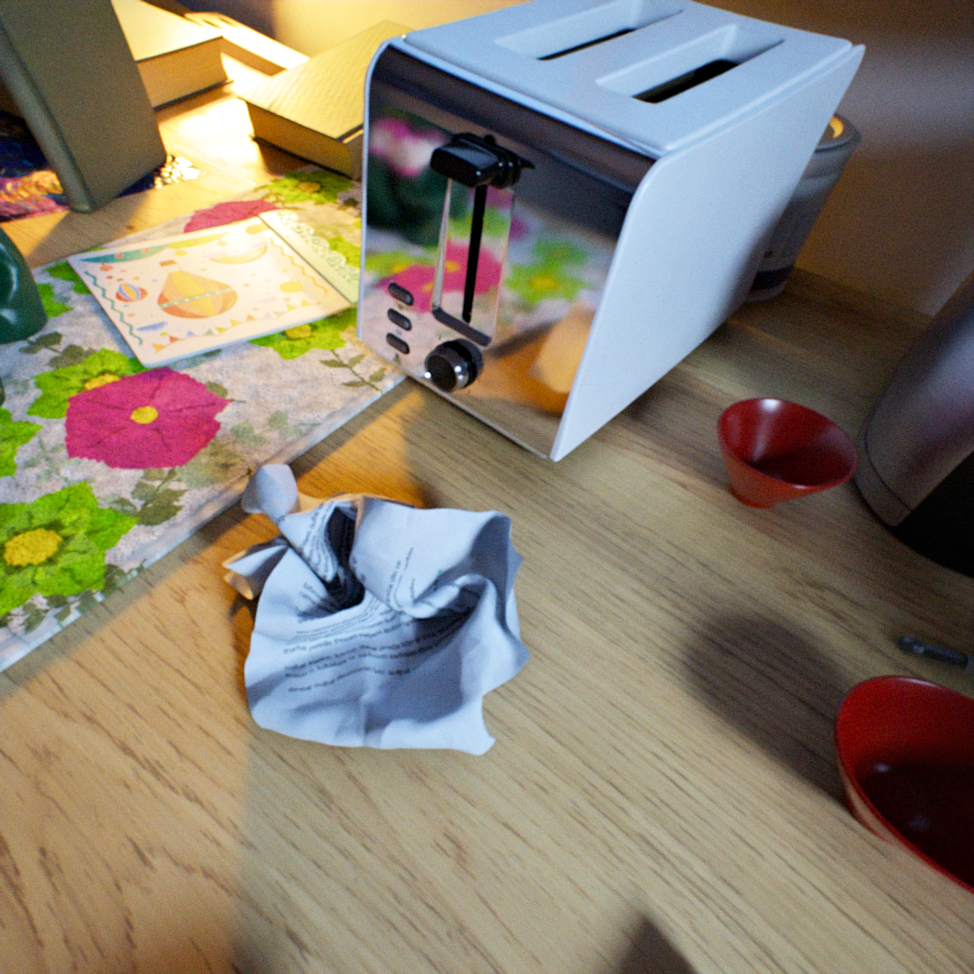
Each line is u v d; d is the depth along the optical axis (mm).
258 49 836
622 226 292
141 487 376
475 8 720
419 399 452
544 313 343
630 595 357
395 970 243
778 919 264
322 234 584
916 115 547
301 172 662
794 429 408
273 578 294
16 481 373
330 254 549
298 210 609
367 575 303
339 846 267
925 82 537
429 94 320
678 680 326
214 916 250
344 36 849
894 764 296
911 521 388
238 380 444
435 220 355
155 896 254
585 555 373
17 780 277
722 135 305
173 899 253
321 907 253
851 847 283
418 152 338
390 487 396
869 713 287
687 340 460
